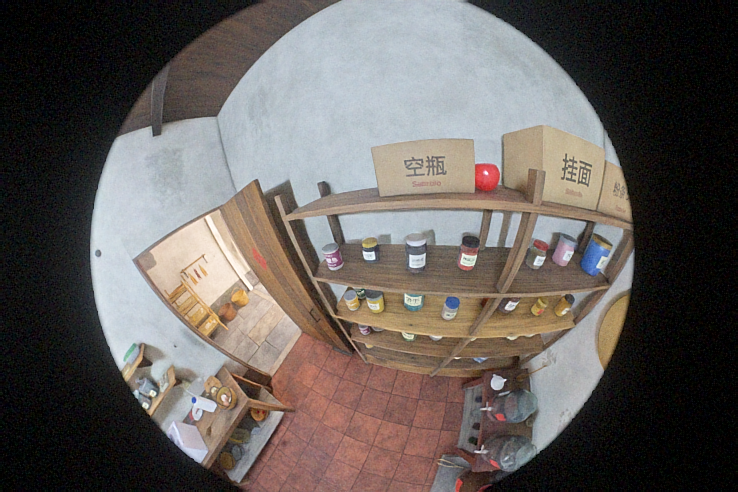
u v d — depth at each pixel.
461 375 0.894
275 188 0.845
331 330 1.191
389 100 0.385
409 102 0.368
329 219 0.741
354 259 0.679
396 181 0.336
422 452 0.408
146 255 0.801
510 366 0.567
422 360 0.929
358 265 0.631
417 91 0.328
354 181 0.652
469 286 0.393
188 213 0.637
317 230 0.919
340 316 0.768
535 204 0.174
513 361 0.584
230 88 0.391
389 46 0.214
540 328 0.325
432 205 0.286
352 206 0.359
